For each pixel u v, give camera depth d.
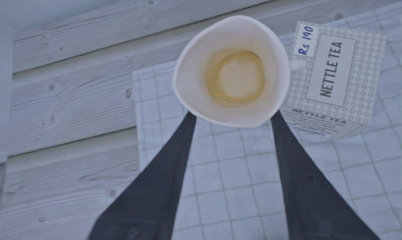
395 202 0.293
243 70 0.243
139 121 0.382
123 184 0.361
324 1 0.380
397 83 0.328
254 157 0.336
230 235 0.316
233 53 0.221
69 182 0.377
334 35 0.267
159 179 0.128
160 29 0.422
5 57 0.589
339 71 0.256
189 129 0.168
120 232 0.104
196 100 0.186
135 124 0.383
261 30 0.172
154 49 0.414
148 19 0.432
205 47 0.182
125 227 0.105
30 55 0.460
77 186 0.373
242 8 0.404
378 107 0.324
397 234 0.286
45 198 0.378
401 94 0.324
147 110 0.385
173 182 0.128
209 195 0.334
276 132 0.167
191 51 0.174
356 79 0.251
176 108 0.377
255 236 0.308
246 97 0.244
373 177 0.304
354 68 0.254
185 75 0.183
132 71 0.409
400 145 0.308
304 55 0.268
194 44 0.170
